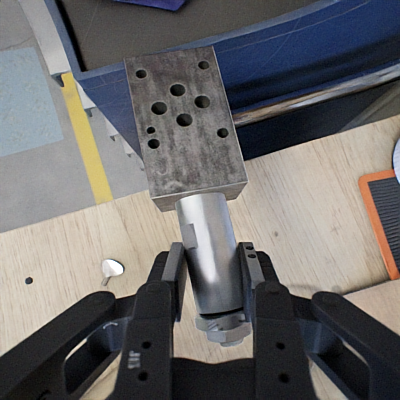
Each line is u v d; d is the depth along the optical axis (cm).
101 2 27.0
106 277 28.2
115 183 122.8
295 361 6.9
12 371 7.5
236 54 27.8
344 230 29.2
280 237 29.1
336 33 29.7
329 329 9.3
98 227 29.6
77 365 9.6
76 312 9.3
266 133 55.1
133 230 29.5
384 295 27.3
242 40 26.0
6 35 134.6
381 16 30.0
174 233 29.4
